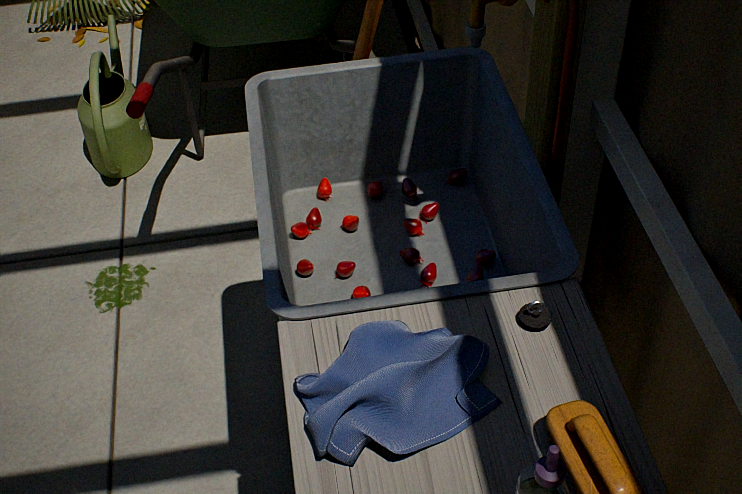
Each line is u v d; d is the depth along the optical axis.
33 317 2.387
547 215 1.364
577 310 1.244
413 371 1.114
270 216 1.387
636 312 1.511
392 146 1.777
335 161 1.780
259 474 2.037
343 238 1.714
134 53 3.223
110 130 2.633
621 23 1.325
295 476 1.086
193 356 2.275
